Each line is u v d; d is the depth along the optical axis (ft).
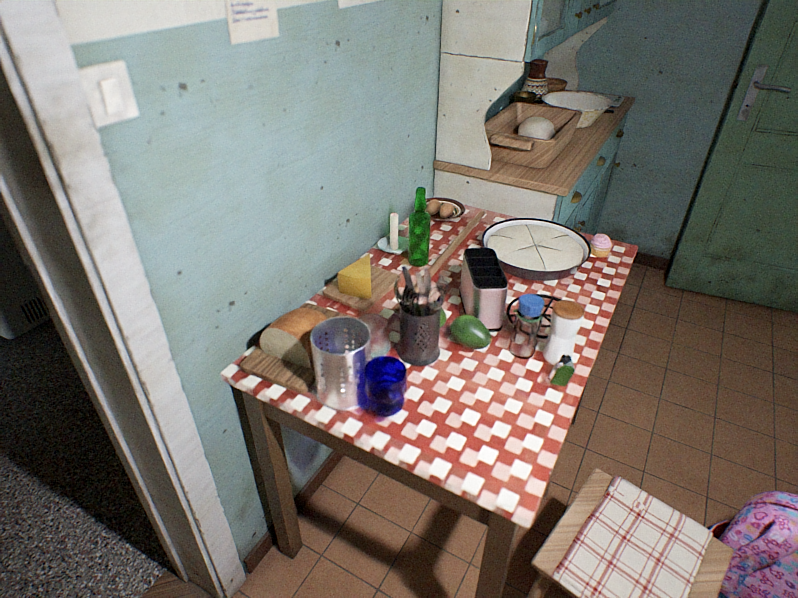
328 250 4.634
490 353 4.467
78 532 5.372
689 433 6.447
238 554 4.812
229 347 3.848
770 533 3.817
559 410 3.570
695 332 8.041
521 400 4.029
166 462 3.622
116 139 2.623
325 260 4.639
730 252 8.315
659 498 5.716
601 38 8.146
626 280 9.206
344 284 4.376
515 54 5.006
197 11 2.810
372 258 5.411
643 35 7.855
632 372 7.319
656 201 8.971
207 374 3.725
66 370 7.307
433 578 5.009
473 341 3.833
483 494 3.043
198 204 3.202
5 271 7.269
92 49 2.397
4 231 7.110
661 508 3.914
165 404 3.389
